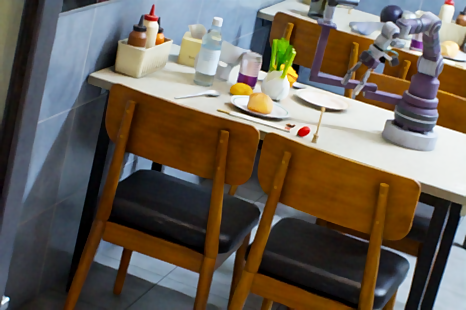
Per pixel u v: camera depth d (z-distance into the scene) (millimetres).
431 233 3767
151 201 3865
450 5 5842
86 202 4103
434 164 3901
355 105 4368
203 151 3663
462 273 5271
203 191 4058
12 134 1996
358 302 3616
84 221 4119
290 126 3914
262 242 3662
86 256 3835
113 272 4466
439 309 4843
